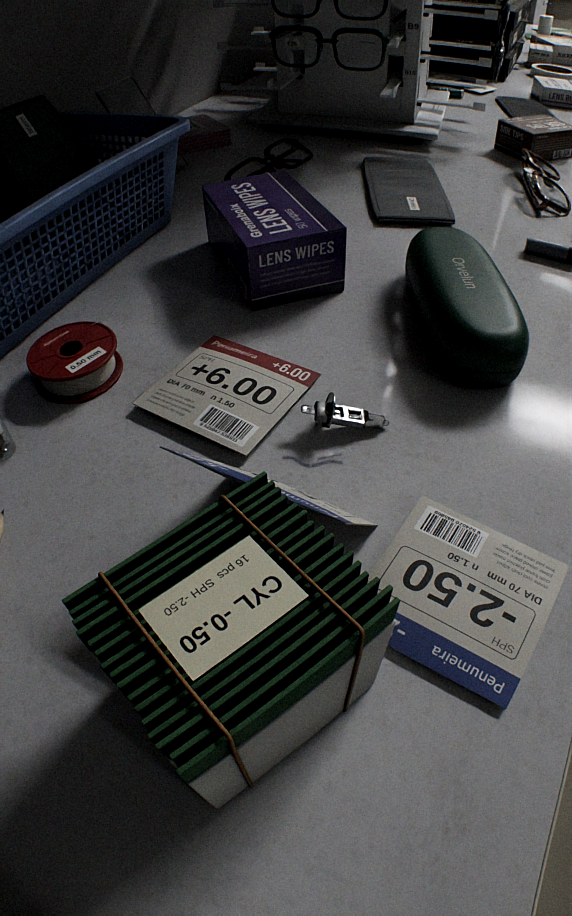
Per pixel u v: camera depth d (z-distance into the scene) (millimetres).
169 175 491
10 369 393
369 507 301
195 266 475
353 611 180
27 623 259
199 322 419
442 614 251
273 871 184
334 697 198
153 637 172
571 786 860
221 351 387
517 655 236
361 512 299
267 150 593
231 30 852
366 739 219
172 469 324
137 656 165
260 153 660
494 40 896
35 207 353
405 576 266
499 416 342
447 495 303
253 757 178
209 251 492
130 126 496
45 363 360
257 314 423
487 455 321
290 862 186
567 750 207
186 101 821
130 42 665
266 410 344
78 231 415
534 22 1654
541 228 514
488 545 276
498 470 313
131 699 157
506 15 561
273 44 566
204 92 854
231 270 450
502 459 319
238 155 658
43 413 360
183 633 168
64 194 371
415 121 684
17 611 264
